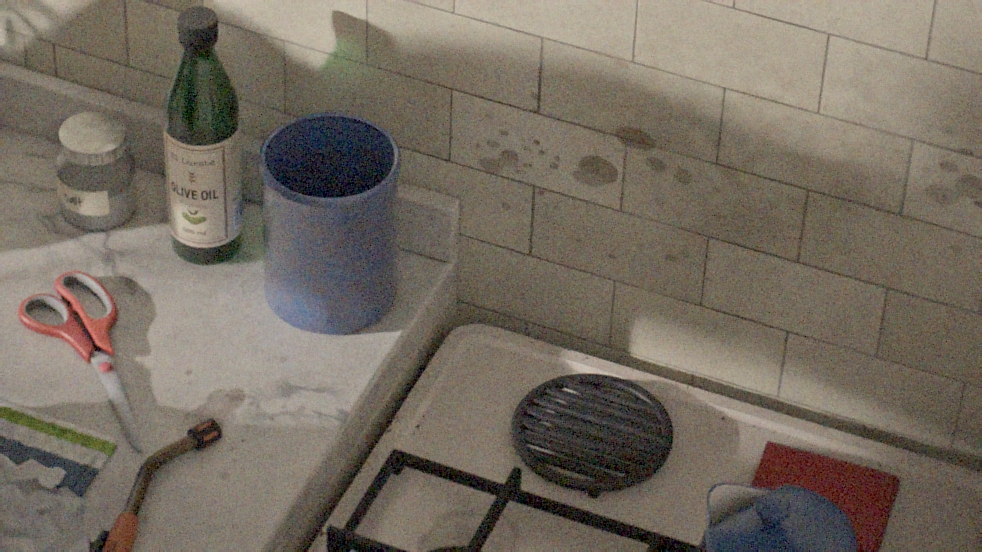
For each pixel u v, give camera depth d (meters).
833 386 2.121
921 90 1.929
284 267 2.073
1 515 1.893
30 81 2.257
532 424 2.075
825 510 1.776
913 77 1.925
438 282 2.166
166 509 1.937
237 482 1.965
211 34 2.047
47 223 2.196
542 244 2.155
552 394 2.107
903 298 2.043
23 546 1.887
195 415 2.021
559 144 2.089
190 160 2.094
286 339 2.097
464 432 2.085
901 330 2.061
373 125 2.096
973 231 1.981
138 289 2.135
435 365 2.141
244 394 2.043
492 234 2.170
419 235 2.177
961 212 1.976
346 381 2.062
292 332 2.105
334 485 2.034
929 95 1.928
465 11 2.051
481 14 2.047
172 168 2.111
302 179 2.133
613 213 2.108
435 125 2.128
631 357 2.188
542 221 2.141
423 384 2.122
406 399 2.107
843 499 2.031
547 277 2.174
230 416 2.022
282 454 1.992
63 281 2.122
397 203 2.081
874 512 2.020
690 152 2.043
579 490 2.026
